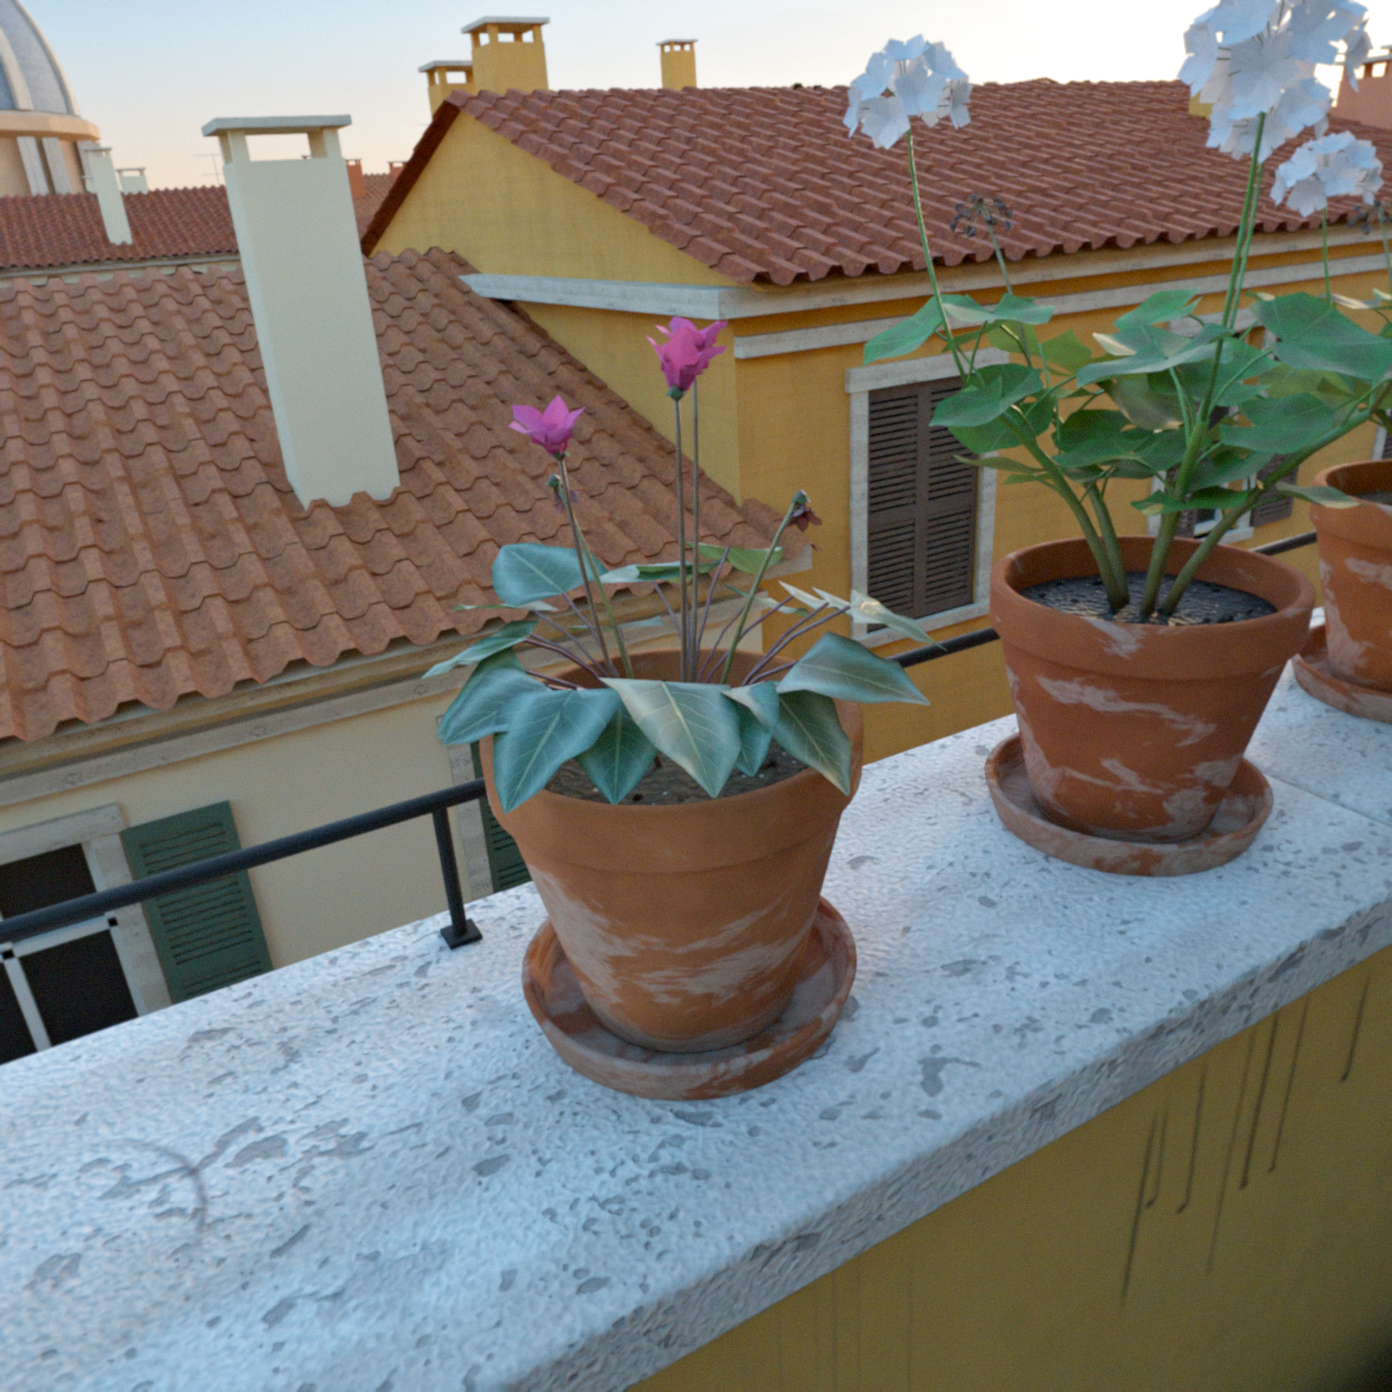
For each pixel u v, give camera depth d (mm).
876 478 7822
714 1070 545
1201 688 658
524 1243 491
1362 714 901
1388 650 887
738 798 488
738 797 489
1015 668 735
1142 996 614
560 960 665
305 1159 543
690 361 446
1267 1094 751
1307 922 664
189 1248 500
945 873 736
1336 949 674
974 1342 662
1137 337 667
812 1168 519
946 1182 544
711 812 483
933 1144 530
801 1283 511
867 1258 576
